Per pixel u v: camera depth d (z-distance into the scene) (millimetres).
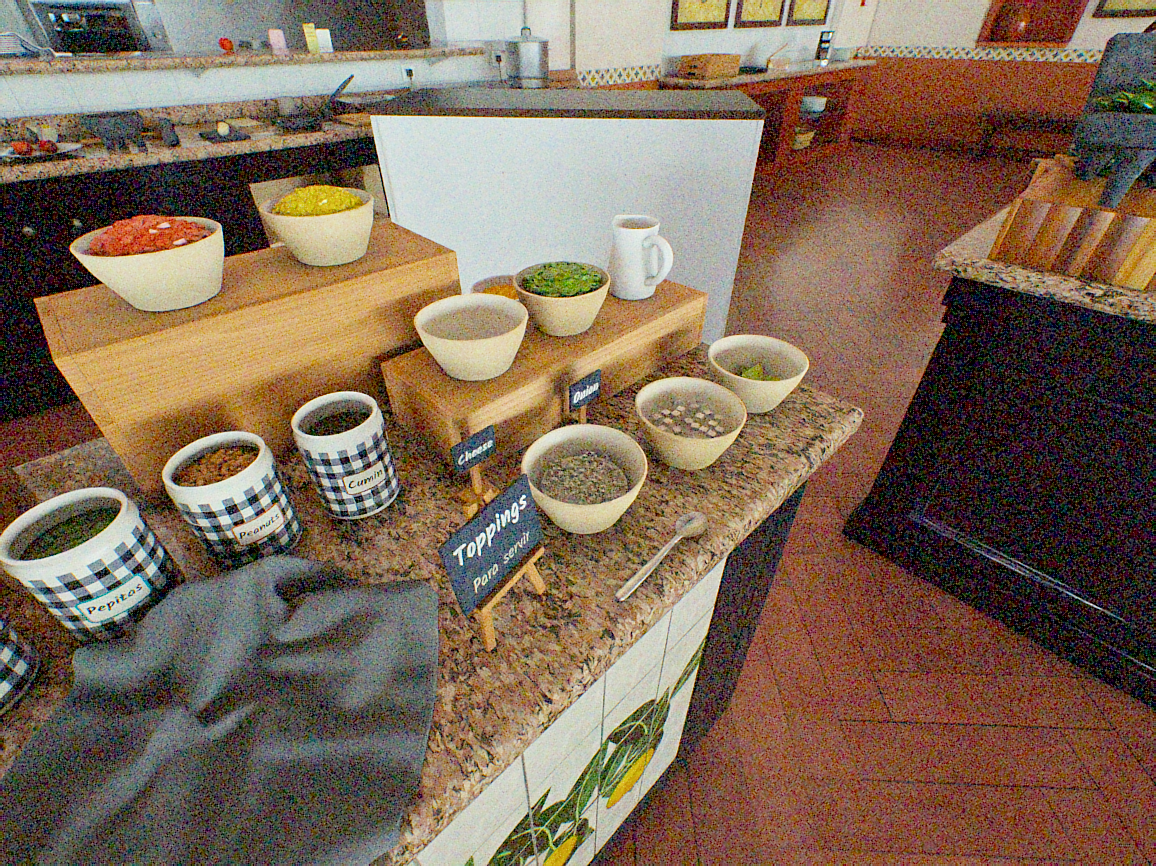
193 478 467
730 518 559
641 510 568
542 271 682
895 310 3057
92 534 429
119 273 494
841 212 4570
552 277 665
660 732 859
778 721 1283
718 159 2024
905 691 1340
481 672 428
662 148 2021
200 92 2697
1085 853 1088
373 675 414
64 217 2107
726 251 2224
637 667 629
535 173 2118
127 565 422
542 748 531
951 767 1207
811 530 1756
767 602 1541
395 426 686
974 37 5987
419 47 3219
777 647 1432
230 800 354
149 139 2372
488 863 567
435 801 360
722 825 1120
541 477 566
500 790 502
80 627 424
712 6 4769
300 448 508
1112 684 1350
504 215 2228
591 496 535
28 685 418
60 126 2413
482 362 583
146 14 4418
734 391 679
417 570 507
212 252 535
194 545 533
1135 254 995
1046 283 1080
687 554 521
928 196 4943
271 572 457
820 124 6390
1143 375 1078
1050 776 1194
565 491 539
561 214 2202
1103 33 5334
